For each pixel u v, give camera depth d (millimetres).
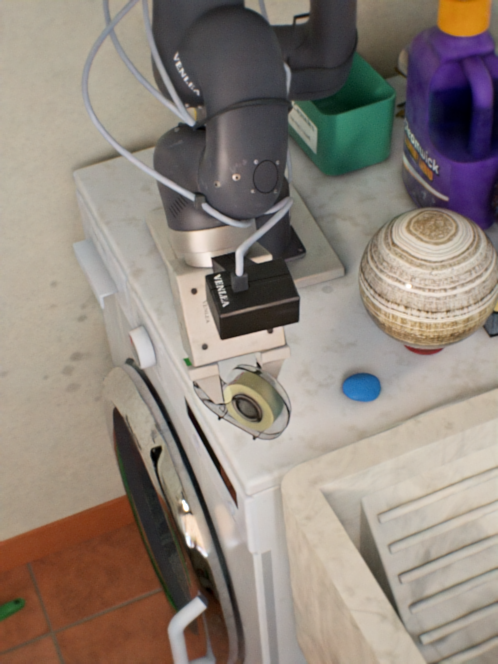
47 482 1964
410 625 1106
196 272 972
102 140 1553
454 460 1129
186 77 911
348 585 984
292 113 1485
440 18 1232
